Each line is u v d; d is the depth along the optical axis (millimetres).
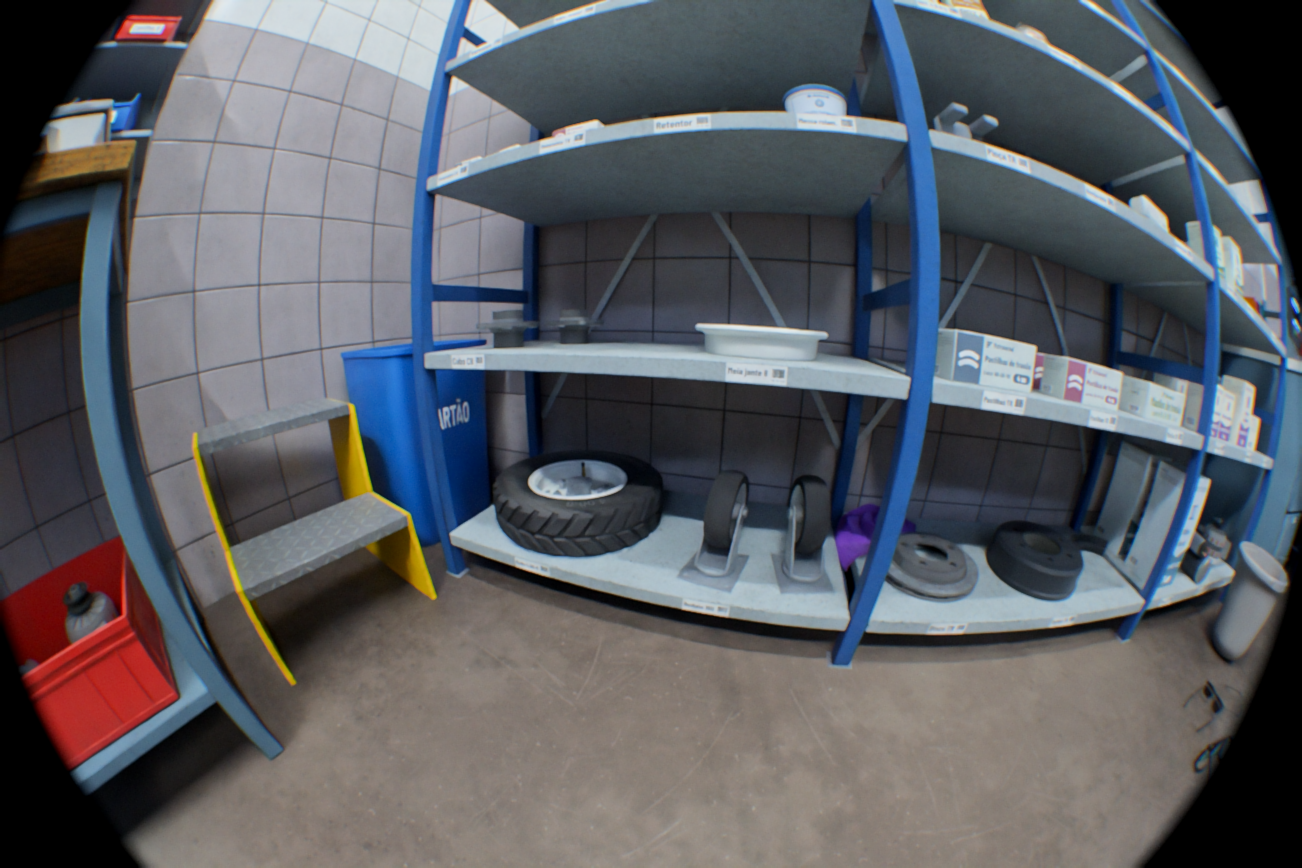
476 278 1154
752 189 682
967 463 814
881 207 646
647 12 420
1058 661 397
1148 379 477
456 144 1051
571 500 786
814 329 882
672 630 728
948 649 560
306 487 851
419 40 773
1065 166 444
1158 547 311
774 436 983
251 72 320
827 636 675
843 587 647
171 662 193
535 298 1071
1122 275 394
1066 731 238
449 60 531
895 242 754
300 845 143
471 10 863
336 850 169
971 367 442
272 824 146
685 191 730
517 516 758
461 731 449
